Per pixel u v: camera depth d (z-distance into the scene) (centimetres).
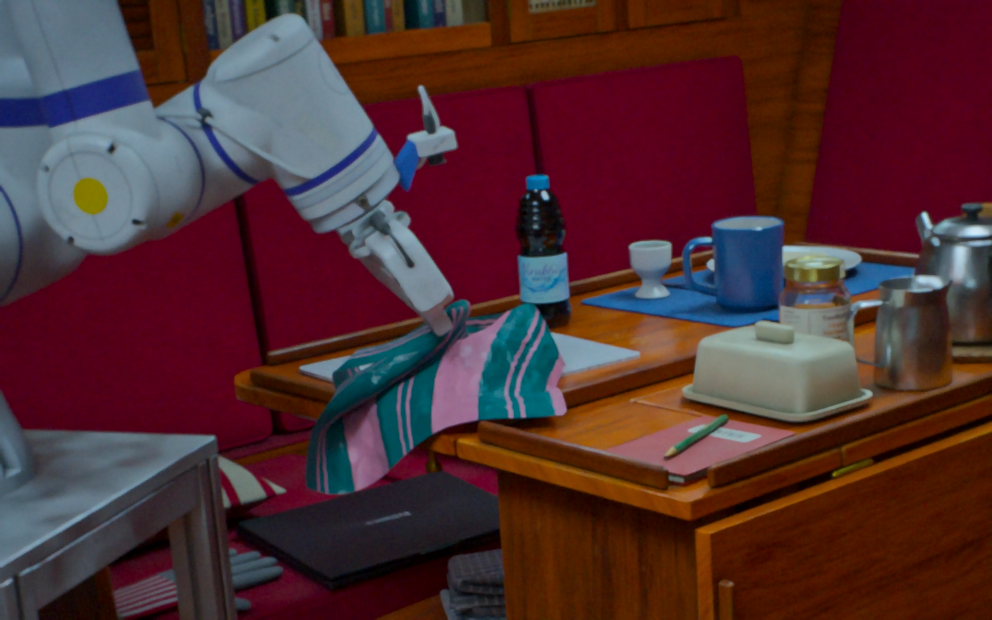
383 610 231.1
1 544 150.9
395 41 300.1
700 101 338.9
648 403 180.8
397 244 166.5
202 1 279.4
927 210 334.2
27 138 172.1
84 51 154.8
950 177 330.7
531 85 316.6
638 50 335.8
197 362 275.7
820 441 161.4
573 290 231.7
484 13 315.1
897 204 338.9
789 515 156.6
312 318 288.5
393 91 301.9
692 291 229.2
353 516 241.9
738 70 345.5
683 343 204.0
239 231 283.0
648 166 330.9
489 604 209.4
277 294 284.7
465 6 318.2
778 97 362.5
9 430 165.9
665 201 334.3
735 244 212.7
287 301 285.7
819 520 159.4
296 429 289.4
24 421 258.8
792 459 159.5
